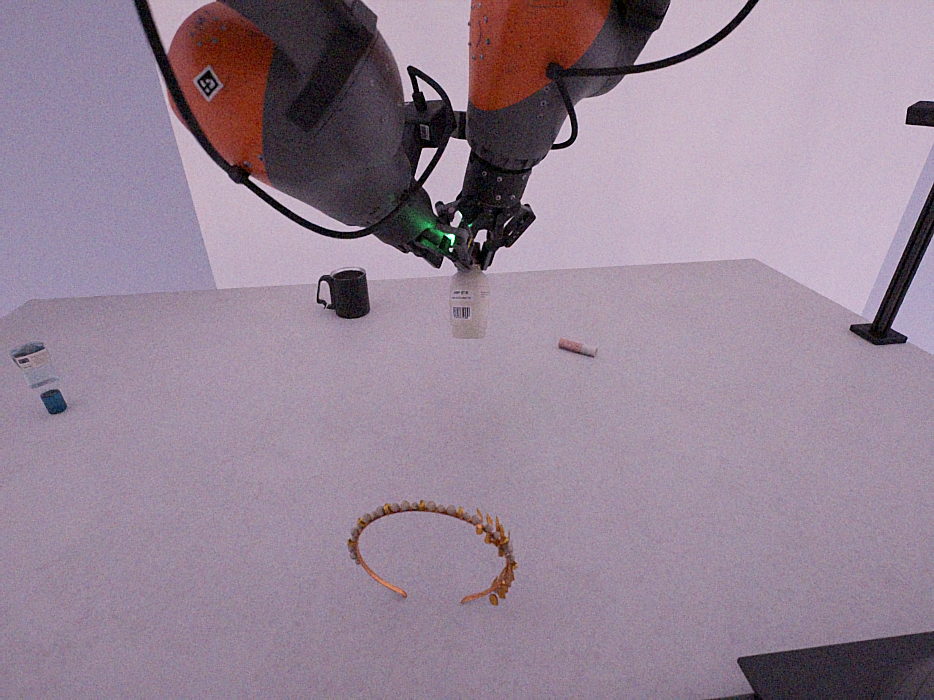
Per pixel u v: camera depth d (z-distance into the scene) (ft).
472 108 1.697
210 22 1.145
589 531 1.780
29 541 1.782
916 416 2.314
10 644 1.464
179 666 1.402
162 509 1.901
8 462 2.142
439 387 2.584
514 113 1.601
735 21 1.214
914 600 1.536
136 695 1.339
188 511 1.890
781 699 1.199
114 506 1.918
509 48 1.439
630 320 3.209
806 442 2.171
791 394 2.480
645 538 1.751
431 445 2.194
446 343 2.986
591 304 3.428
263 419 2.374
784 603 1.535
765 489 1.940
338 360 2.835
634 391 2.524
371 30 1.082
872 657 1.279
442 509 1.355
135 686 1.359
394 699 1.321
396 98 1.260
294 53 1.027
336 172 1.292
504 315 3.302
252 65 1.124
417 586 1.604
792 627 1.470
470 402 2.466
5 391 2.616
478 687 1.343
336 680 1.364
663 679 1.353
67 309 3.496
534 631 1.472
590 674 1.367
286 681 1.364
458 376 2.671
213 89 1.135
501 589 1.467
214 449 2.194
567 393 2.519
